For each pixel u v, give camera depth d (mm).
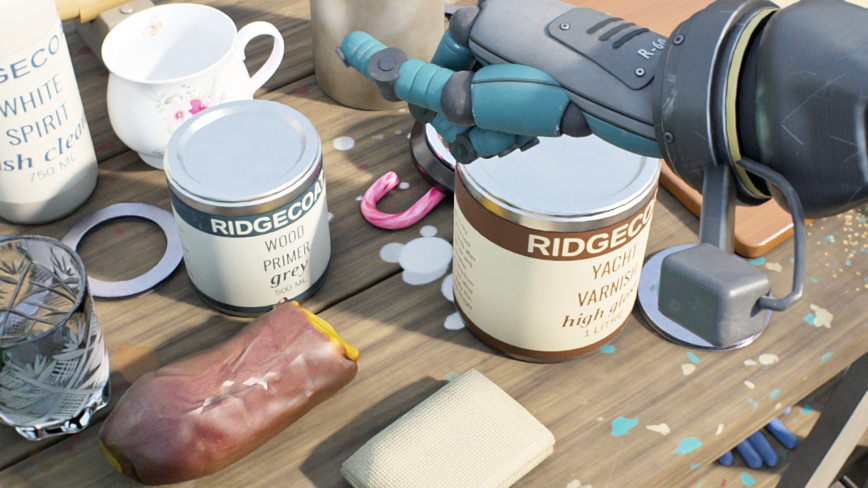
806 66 291
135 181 750
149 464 547
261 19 883
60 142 683
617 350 649
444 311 670
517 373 638
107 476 587
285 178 605
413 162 737
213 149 626
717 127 315
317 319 615
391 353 648
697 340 648
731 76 311
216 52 776
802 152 301
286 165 617
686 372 638
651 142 344
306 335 588
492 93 360
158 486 584
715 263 278
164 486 584
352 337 656
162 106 705
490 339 643
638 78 342
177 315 667
